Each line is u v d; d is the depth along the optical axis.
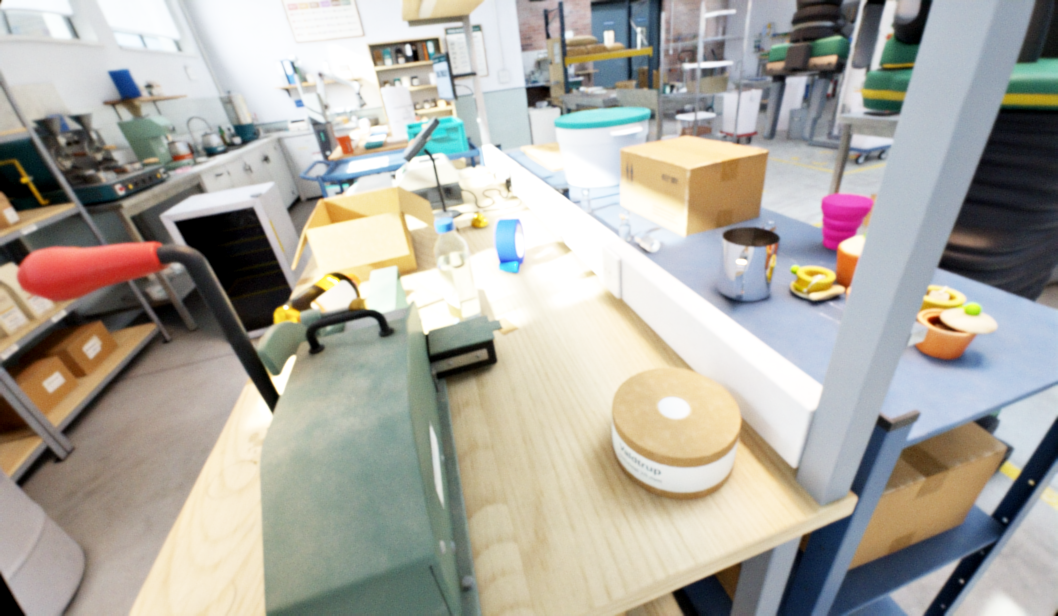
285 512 0.315
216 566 0.449
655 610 0.958
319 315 0.528
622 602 0.386
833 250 0.821
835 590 0.560
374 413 0.357
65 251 0.320
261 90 5.657
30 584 1.179
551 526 0.447
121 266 0.325
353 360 0.428
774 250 0.652
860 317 0.340
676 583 0.401
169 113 4.205
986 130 0.260
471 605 0.378
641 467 0.457
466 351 0.657
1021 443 1.434
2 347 1.736
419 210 1.128
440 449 0.508
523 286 0.941
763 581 0.533
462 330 0.686
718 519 0.434
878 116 2.168
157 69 4.205
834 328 0.609
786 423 0.446
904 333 0.334
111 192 2.442
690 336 0.595
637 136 1.321
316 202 5.730
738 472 0.478
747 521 0.428
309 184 5.777
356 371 0.411
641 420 0.473
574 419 0.578
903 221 0.292
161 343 2.732
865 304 0.333
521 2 9.807
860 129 2.258
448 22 1.786
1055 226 0.917
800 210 3.521
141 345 2.496
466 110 6.514
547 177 1.591
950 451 0.633
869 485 0.444
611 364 0.672
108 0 3.818
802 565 0.570
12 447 1.769
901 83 0.957
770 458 0.489
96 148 2.714
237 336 0.381
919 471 0.610
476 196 1.654
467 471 0.522
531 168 1.759
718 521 0.432
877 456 0.419
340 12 5.532
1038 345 0.532
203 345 2.649
